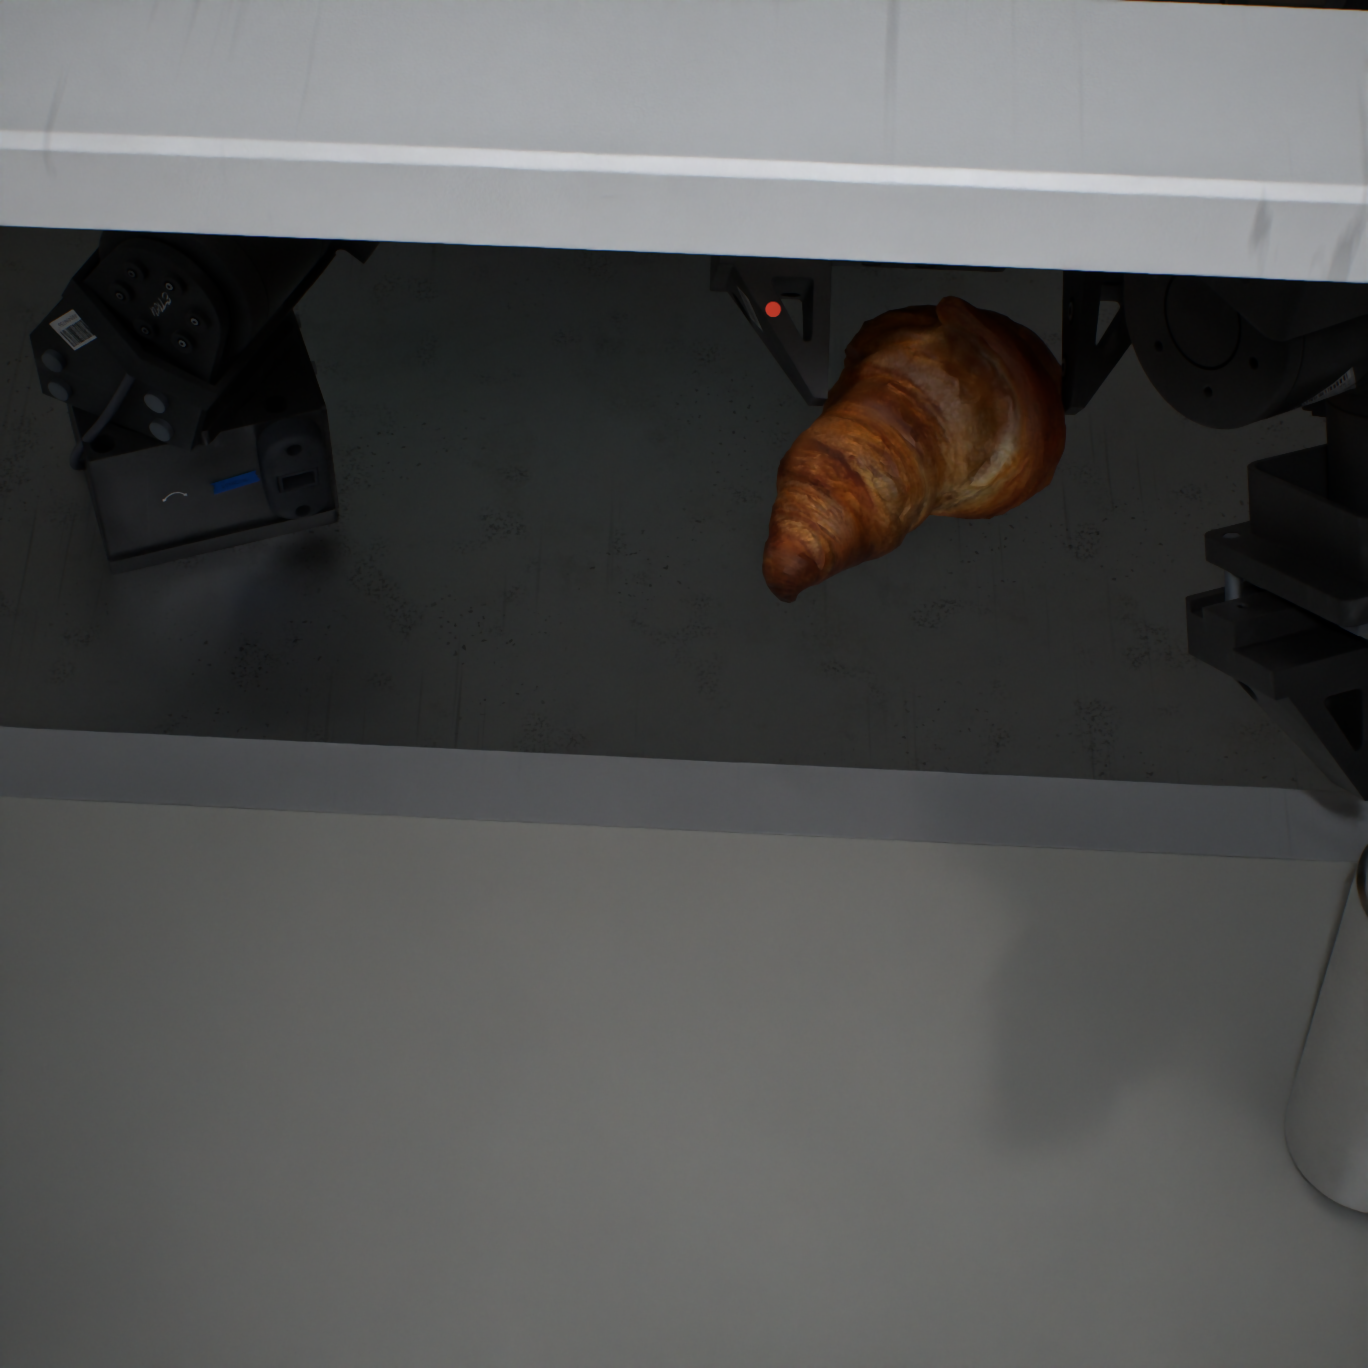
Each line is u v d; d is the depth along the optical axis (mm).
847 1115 982
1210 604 854
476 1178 968
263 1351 931
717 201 384
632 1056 996
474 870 1040
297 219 390
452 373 1354
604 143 382
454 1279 946
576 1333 935
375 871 1040
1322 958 1019
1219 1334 935
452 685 1247
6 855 1044
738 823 1056
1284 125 384
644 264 1397
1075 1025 1003
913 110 386
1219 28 395
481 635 1263
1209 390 776
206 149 383
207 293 1152
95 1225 958
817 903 1032
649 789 1065
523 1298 942
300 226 391
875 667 1253
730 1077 991
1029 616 1269
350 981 1013
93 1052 996
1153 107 386
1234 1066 993
